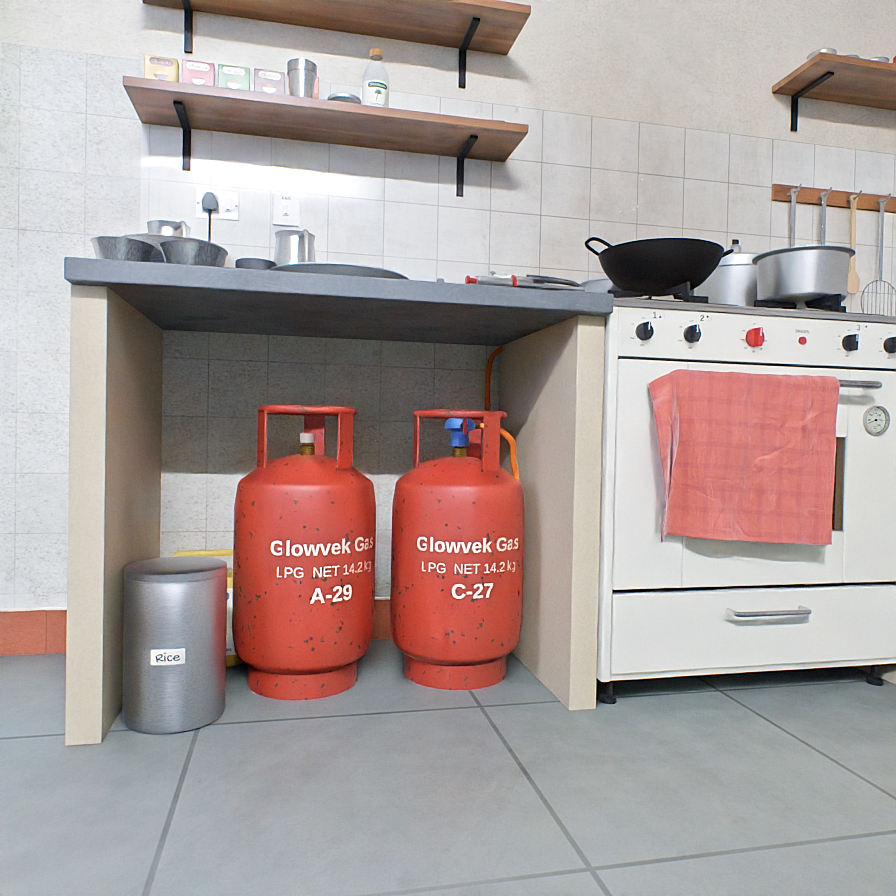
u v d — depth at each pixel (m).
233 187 1.841
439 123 1.753
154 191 1.799
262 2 1.768
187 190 1.816
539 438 1.669
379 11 1.795
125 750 1.246
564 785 1.154
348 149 1.903
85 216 1.771
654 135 2.097
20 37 1.731
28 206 1.742
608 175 2.067
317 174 1.886
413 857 0.950
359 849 0.966
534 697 1.537
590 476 1.467
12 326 1.740
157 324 1.716
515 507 1.594
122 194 1.788
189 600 1.321
